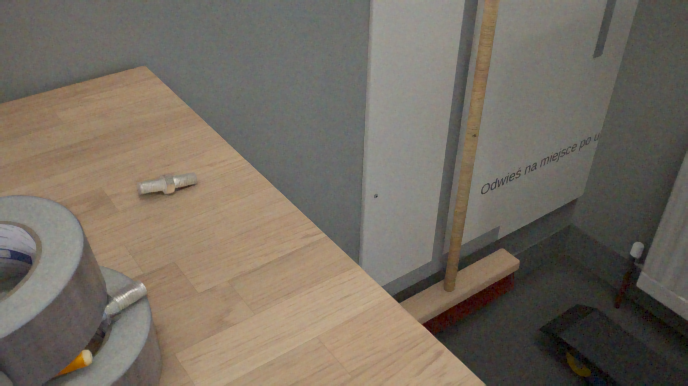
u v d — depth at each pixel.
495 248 1.684
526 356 1.617
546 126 1.514
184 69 0.919
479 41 1.168
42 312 0.375
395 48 1.116
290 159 1.119
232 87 0.980
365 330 0.515
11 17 0.758
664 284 1.557
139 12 0.842
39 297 0.382
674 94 1.485
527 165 1.551
